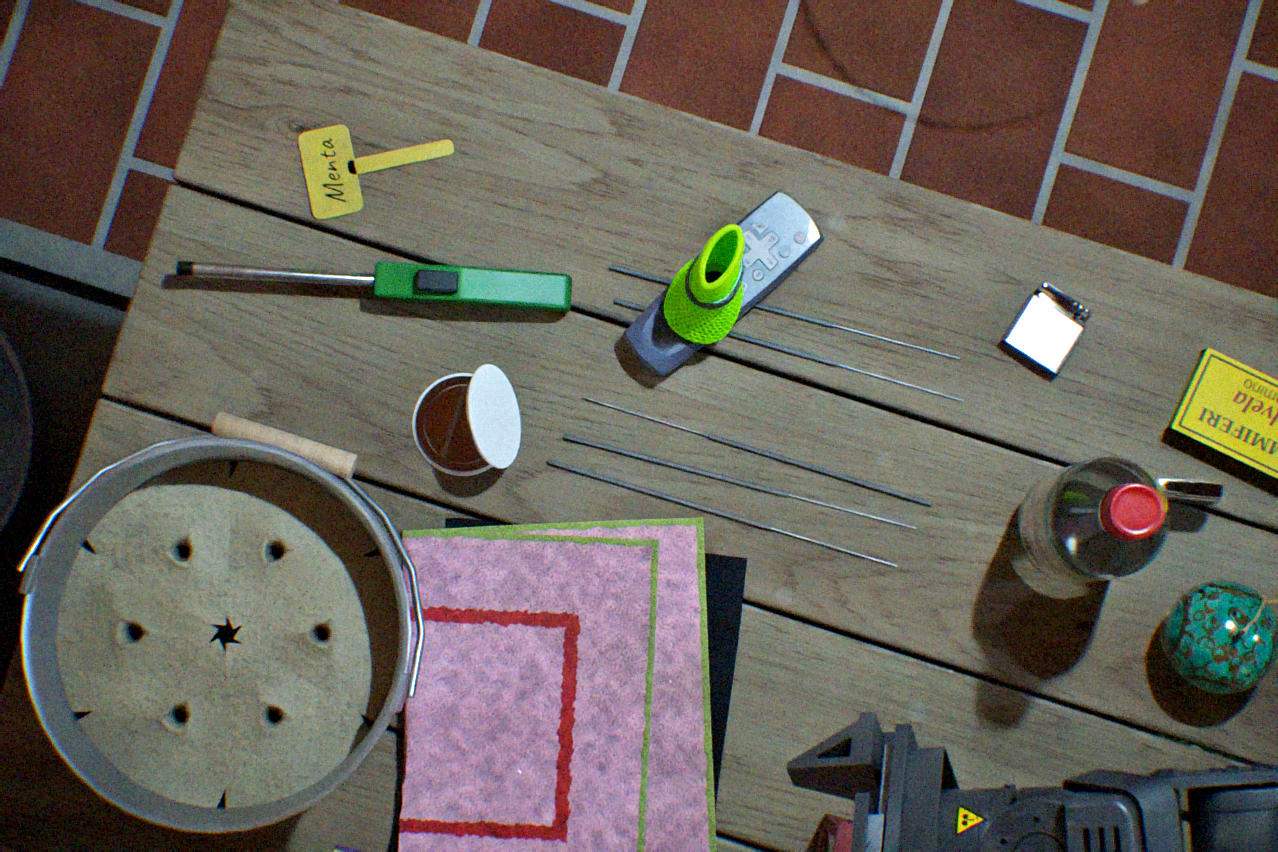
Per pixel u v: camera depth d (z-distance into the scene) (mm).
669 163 1869
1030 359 1851
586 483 1851
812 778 1408
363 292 1861
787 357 1858
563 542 1838
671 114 1871
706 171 1868
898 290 1862
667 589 1839
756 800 1834
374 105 1872
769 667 1841
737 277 1789
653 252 1864
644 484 1851
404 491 1981
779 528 1848
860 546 1848
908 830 1332
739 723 1838
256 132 1870
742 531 1848
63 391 2582
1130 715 1838
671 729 1832
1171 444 1853
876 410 1856
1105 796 1255
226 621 1839
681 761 1831
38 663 1634
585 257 1863
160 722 1662
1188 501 1830
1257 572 1846
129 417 1854
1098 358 1858
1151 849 1262
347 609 1671
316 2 1878
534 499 1850
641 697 1830
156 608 1670
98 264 2553
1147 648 1842
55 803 1833
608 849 1822
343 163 1866
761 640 1842
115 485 1646
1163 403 1856
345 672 1669
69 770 1835
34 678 1623
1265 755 1836
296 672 1670
